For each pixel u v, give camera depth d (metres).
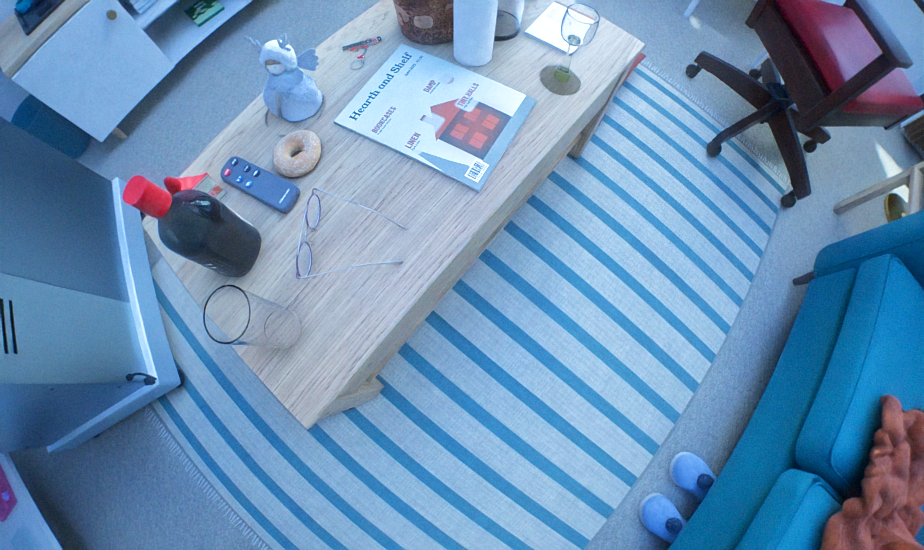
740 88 0.996
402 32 0.594
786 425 0.622
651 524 0.773
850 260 0.688
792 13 0.637
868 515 0.350
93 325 0.628
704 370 0.902
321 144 0.548
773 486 0.522
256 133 0.556
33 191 0.560
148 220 0.523
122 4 0.885
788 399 0.663
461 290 0.953
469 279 0.959
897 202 1.023
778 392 0.708
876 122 0.672
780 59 0.702
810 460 0.493
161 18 1.094
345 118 0.550
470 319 0.937
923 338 0.475
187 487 0.827
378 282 0.499
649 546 0.797
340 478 0.847
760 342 0.919
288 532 0.808
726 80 1.018
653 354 0.914
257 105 0.570
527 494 0.839
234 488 0.831
